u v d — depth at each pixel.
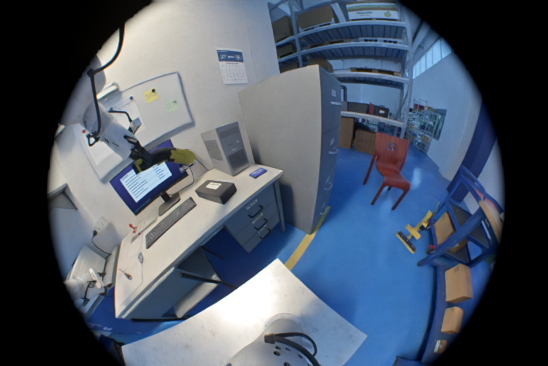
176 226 0.496
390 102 6.318
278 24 1.161
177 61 0.332
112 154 0.278
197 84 0.564
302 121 0.517
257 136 0.795
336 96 0.518
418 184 1.322
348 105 2.100
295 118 0.529
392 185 0.933
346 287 0.689
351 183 1.666
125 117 0.268
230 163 0.723
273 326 0.151
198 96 0.628
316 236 1.123
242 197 0.599
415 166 1.801
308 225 1.055
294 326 0.167
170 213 0.553
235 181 0.740
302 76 0.354
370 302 0.524
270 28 0.560
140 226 0.525
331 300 0.643
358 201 1.363
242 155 0.773
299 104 0.463
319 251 0.995
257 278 0.327
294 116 0.525
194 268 0.570
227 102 0.844
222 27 0.321
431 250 0.492
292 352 0.055
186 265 0.583
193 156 0.375
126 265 0.274
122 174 0.334
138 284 0.220
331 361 0.096
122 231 0.429
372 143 2.236
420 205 1.003
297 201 0.953
